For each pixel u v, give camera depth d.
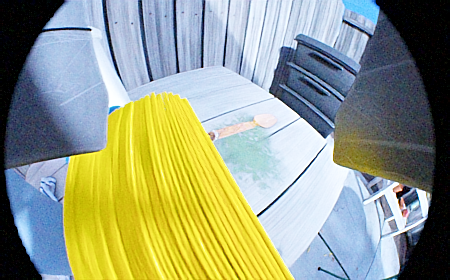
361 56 0.596
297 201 0.157
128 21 0.187
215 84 0.321
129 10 0.157
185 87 0.306
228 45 0.458
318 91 0.490
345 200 0.698
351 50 0.671
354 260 0.389
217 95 0.287
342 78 0.344
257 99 0.292
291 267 0.474
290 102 0.679
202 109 0.253
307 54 0.427
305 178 0.179
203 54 0.443
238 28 0.401
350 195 0.720
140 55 0.308
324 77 0.426
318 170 0.189
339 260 0.433
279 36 0.519
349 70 0.291
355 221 0.582
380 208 0.595
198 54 0.431
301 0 0.307
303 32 0.543
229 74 0.372
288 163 0.193
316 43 0.345
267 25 0.433
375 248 0.366
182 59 0.414
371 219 0.555
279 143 0.216
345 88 0.357
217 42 0.423
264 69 0.690
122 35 0.213
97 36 0.083
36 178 0.099
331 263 0.436
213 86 0.313
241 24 0.388
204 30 0.354
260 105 0.278
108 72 0.116
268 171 0.181
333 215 0.638
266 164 0.189
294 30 0.510
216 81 0.333
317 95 0.507
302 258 0.498
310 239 0.125
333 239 0.537
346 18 0.403
